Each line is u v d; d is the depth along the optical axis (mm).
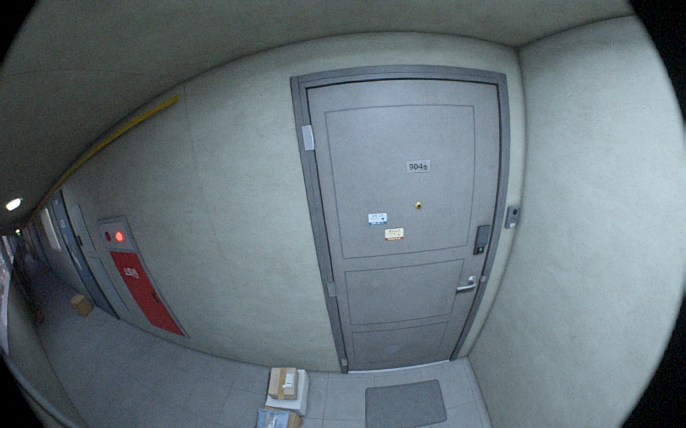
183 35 425
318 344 1357
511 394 651
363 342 1318
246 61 766
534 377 530
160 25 318
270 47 727
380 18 567
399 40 690
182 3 278
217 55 662
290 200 982
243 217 1037
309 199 960
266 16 481
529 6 257
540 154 669
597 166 341
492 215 921
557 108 489
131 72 469
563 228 556
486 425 704
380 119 828
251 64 771
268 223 1035
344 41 715
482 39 616
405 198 937
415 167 880
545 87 518
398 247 1027
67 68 181
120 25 215
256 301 1247
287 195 975
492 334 1058
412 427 909
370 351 1356
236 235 1080
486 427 688
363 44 713
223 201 1016
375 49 717
